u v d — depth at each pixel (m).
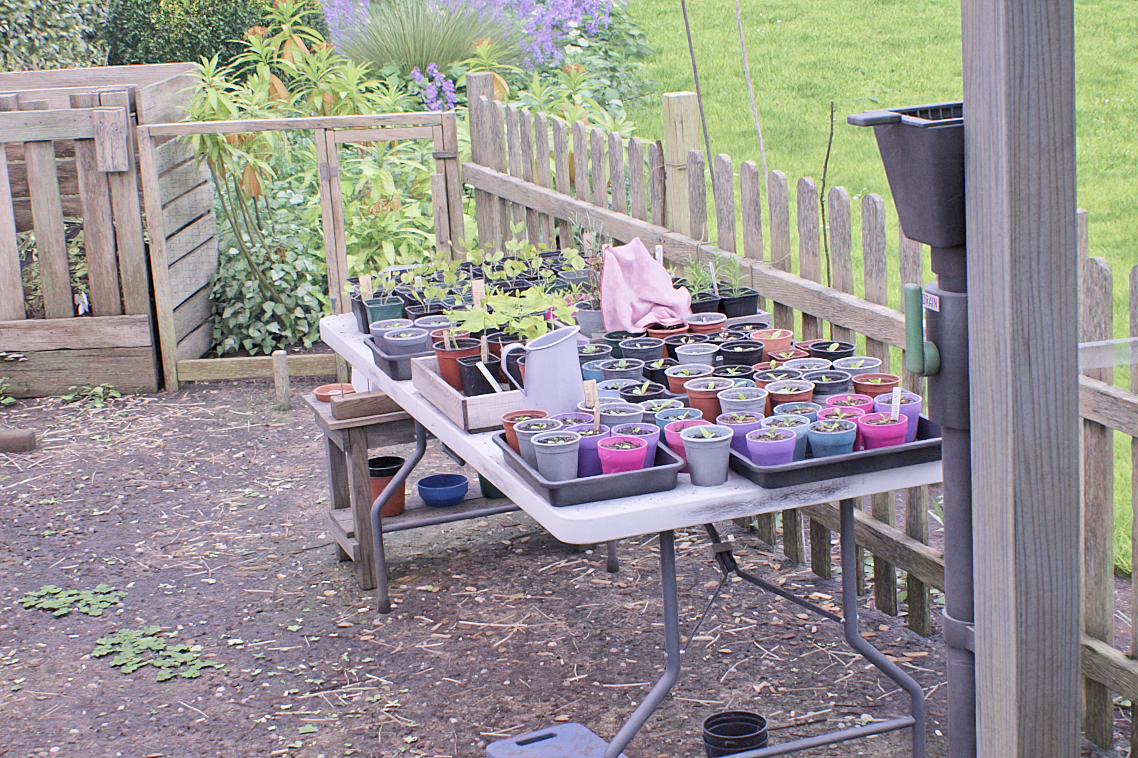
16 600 5.550
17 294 7.638
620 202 6.146
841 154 11.250
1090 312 4.002
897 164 2.017
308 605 5.366
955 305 2.014
